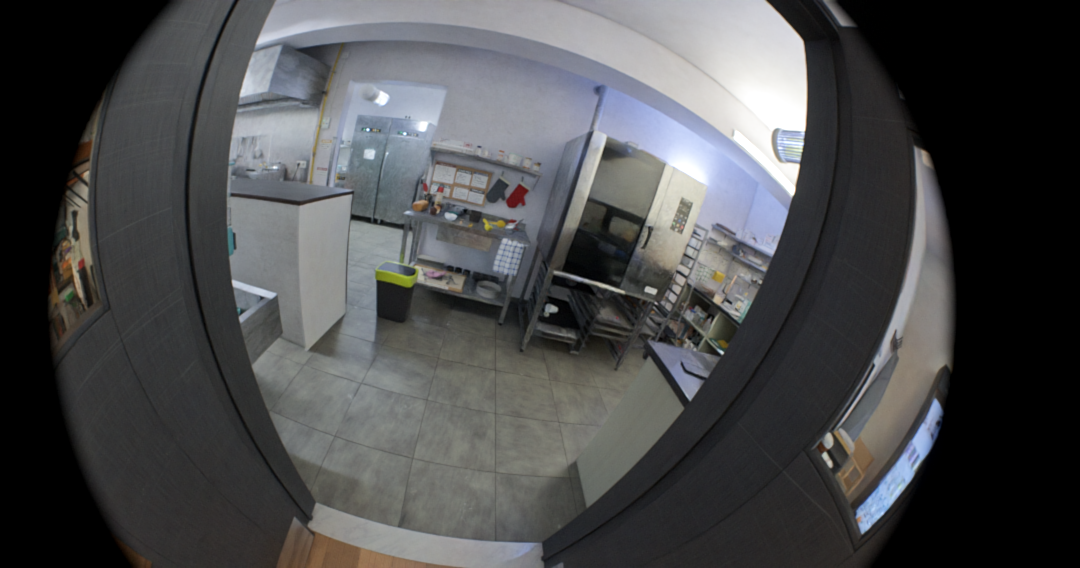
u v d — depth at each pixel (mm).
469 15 1181
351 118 4427
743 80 1042
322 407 1371
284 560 460
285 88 1509
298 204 1247
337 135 2396
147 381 155
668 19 877
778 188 1738
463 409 1724
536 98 2312
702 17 681
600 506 761
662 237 1930
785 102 894
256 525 384
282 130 2229
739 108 1371
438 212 2457
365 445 1272
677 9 733
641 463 664
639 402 1155
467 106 2344
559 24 1218
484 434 1588
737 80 1094
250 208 1262
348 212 1836
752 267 2695
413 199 4666
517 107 2359
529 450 1555
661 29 1024
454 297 3068
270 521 455
